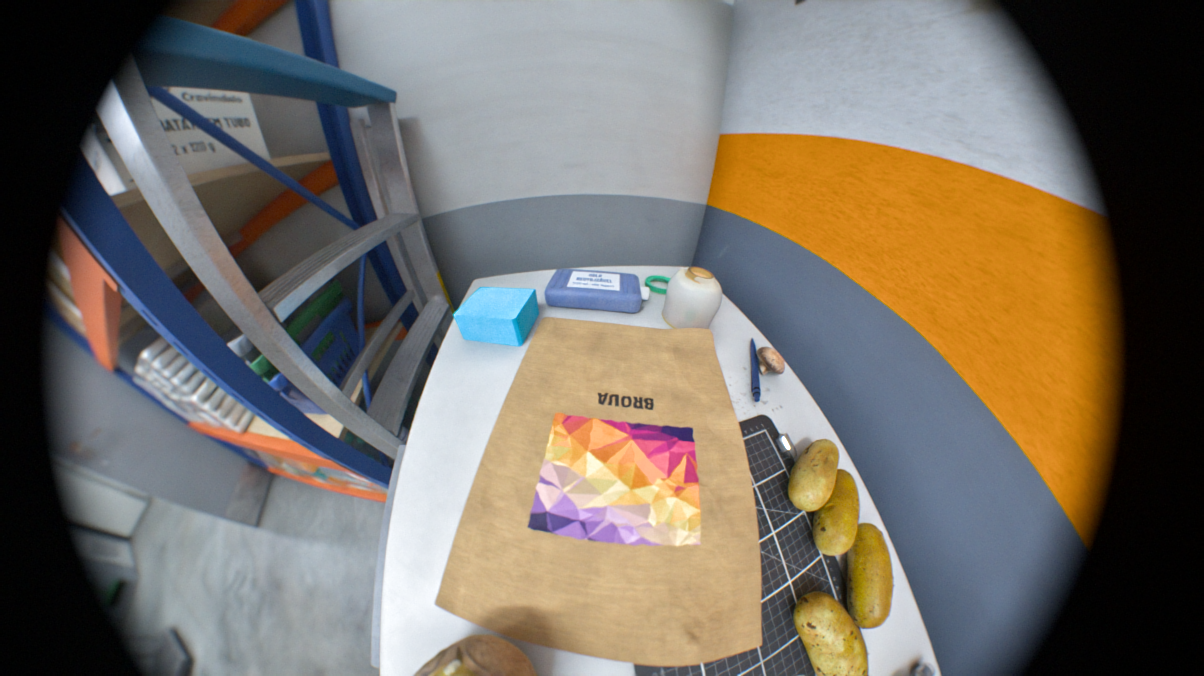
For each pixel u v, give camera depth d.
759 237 0.349
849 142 0.104
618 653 0.070
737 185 0.360
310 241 0.325
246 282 0.062
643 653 0.067
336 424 0.305
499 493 0.161
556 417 0.217
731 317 0.347
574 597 0.105
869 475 0.144
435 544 0.123
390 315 0.375
